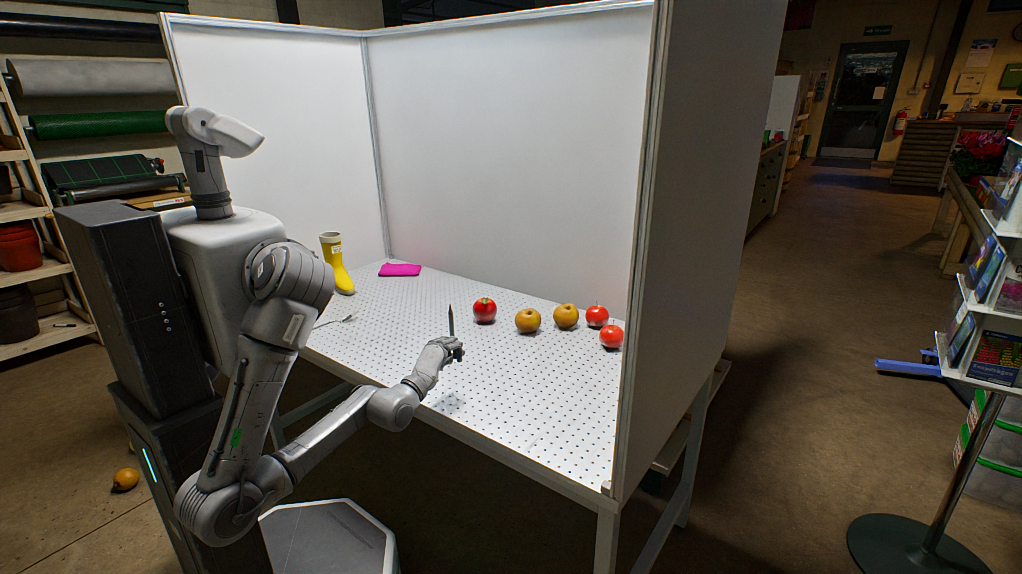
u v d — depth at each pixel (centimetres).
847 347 282.4
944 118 691.8
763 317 320.3
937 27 833.1
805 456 200.7
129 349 79.1
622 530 168.7
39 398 247.9
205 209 89.0
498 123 163.8
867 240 471.5
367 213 209.1
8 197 281.4
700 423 149.5
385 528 140.5
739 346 285.5
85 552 164.0
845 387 245.5
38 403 243.8
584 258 160.6
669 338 90.6
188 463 87.6
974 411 181.1
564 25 139.2
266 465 84.7
